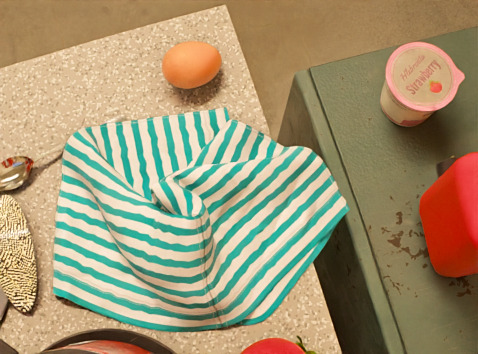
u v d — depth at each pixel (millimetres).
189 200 646
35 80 743
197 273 659
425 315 739
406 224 754
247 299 693
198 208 641
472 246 612
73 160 711
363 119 773
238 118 733
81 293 702
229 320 692
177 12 1722
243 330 699
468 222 610
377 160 766
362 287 766
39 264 712
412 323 738
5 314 705
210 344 698
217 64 714
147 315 701
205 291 669
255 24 1714
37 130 734
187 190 652
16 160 722
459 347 733
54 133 733
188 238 644
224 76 740
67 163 718
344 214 719
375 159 766
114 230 688
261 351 636
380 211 757
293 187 708
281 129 934
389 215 756
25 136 733
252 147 721
